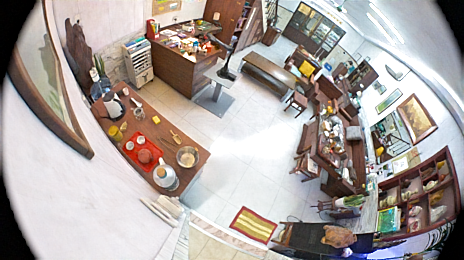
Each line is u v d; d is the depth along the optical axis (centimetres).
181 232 26.8
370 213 124.6
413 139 95.1
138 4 101.9
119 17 93.2
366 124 248.4
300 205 183.7
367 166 175.5
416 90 98.9
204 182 162.2
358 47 426.1
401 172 102.8
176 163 88.8
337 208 147.2
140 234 12.0
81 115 32.4
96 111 80.3
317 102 287.1
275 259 111.5
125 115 90.4
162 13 150.2
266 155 210.2
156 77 217.4
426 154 59.5
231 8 201.0
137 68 160.2
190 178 87.1
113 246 5.7
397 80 163.1
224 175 174.9
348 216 158.0
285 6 485.9
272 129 240.5
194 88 201.3
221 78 178.5
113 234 7.3
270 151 216.2
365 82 287.2
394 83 174.4
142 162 76.8
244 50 363.0
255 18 267.4
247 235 141.4
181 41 172.9
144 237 12.1
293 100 248.1
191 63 158.5
